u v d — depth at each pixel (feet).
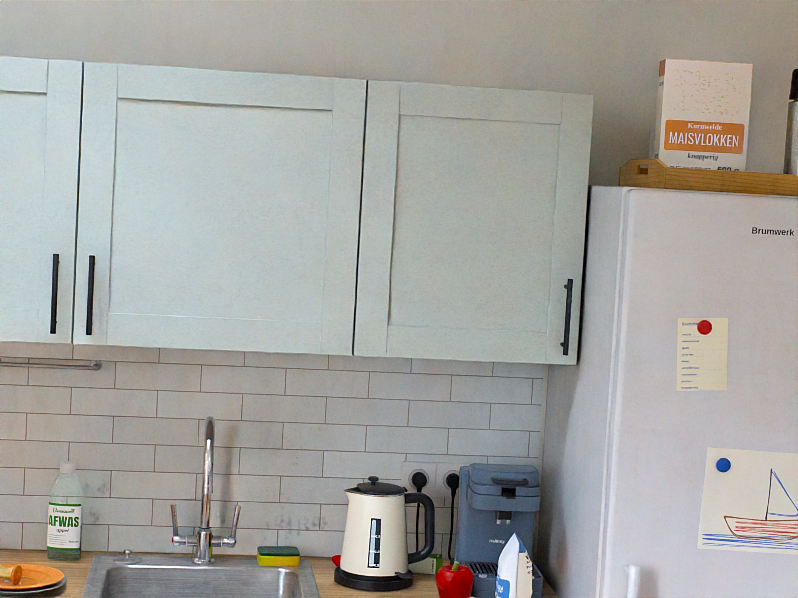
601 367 10.743
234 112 10.881
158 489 12.108
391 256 11.099
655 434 10.349
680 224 10.253
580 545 11.096
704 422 10.384
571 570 11.326
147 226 10.871
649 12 12.291
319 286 11.053
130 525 12.104
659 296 10.275
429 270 11.141
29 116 10.712
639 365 10.297
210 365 12.079
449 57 12.125
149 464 12.084
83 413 11.989
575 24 12.226
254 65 11.946
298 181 10.975
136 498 12.093
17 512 11.989
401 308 11.138
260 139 10.918
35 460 11.974
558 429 11.942
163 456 12.092
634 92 12.328
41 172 10.752
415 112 11.011
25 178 10.742
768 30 12.421
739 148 11.009
